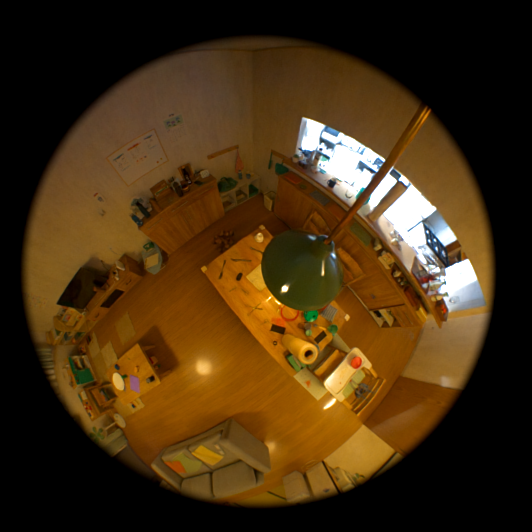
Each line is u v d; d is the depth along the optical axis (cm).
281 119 113.9
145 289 191.5
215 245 219.4
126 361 117.7
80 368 106.9
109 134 52.9
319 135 236.4
